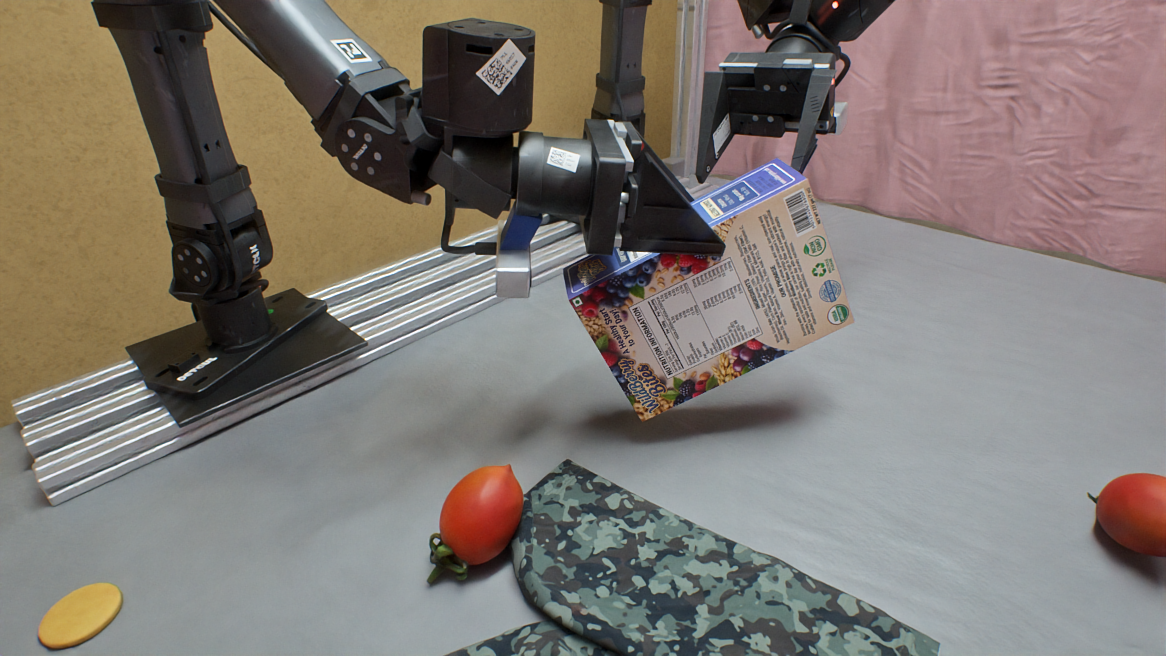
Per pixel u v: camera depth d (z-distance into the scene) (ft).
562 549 1.546
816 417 1.960
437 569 1.463
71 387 2.048
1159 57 2.464
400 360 2.308
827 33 1.928
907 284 2.702
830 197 3.577
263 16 1.426
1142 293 2.574
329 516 1.670
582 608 1.365
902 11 3.011
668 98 6.286
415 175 1.469
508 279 1.508
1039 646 1.307
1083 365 2.156
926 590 1.427
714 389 2.100
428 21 4.205
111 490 1.777
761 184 1.593
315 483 1.777
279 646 1.357
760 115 1.959
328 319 2.346
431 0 4.170
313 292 2.585
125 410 1.964
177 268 1.940
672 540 1.560
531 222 1.552
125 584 1.505
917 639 1.320
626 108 2.952
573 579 1.468
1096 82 2.585
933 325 2.408
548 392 2.113
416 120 1.367
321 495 1.737
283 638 1.372
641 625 1.351
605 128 1.554
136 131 3.268
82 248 3.273
